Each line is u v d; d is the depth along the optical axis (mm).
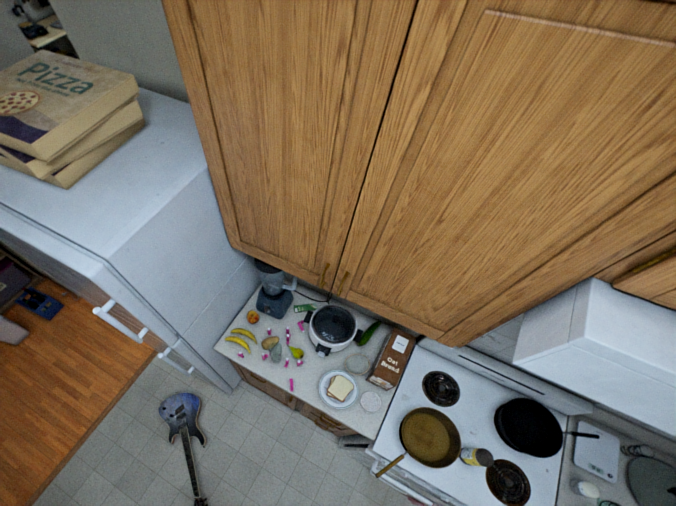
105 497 1871
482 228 481
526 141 359
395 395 1237
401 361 1180
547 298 545
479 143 386
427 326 788
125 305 740
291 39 398
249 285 1423
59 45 3763
